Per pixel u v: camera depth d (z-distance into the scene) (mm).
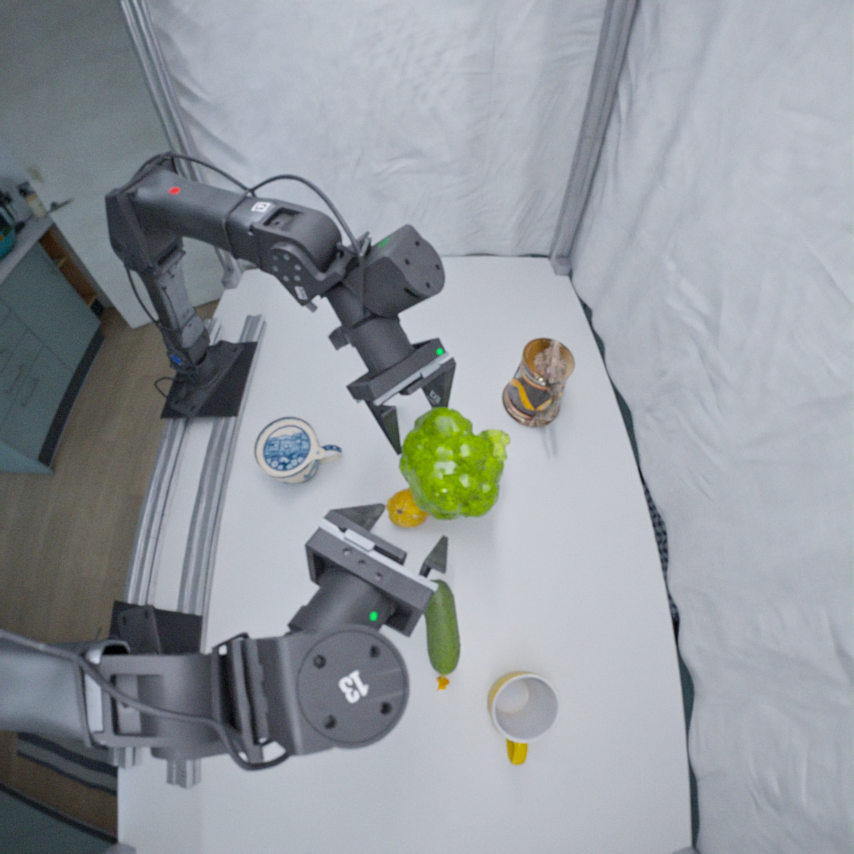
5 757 780
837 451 258
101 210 1451
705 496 479
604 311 773
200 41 463
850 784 142
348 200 825
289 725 125
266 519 605
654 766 378
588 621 511
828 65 168
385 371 376
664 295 542
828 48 159
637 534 580
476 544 584
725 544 418
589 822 343
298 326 839
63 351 1678
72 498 1514
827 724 199
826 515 259
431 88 605
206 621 504
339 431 695
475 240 943
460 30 498
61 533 1411
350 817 362
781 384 326
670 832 312
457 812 367
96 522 1457
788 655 271
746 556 367
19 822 521
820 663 227
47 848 477
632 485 628
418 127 680
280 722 133
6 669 110
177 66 496
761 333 356
